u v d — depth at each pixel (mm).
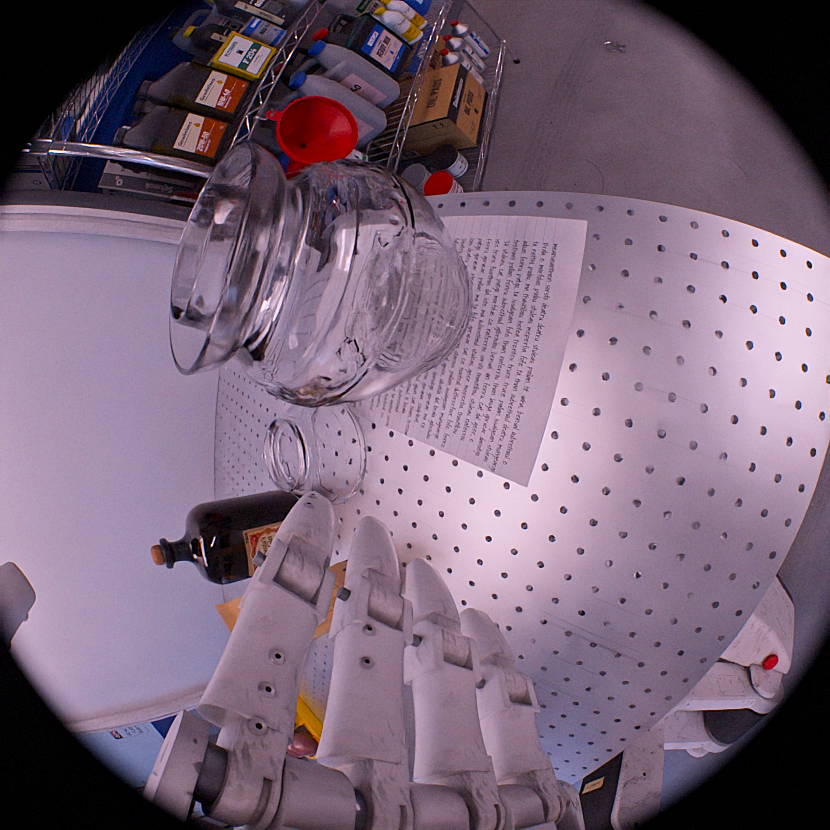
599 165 825
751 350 143
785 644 277
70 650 367
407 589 91
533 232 237
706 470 168
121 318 436
